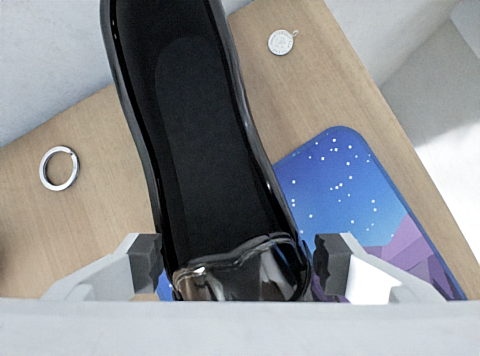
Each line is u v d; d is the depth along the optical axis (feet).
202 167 0.503
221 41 0.325
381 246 0.537
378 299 0.274
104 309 0.194
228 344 0.164
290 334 0.170
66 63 0.585
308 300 0.322
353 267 0.299
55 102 0.673
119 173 0.619
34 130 0.654
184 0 0.440
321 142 0.577
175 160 0.504
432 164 2.618
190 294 0.305
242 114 0.329
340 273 0.309
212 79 0.517
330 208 0.557
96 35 0.560
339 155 0.570
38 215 0.623
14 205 0.632
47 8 0.459
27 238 0.618
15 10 0.432
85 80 0.659
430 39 2.028
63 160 0.636
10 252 0.617
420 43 2.050
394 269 0.269
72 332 0.174
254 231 0.504
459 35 1.790
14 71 0.534
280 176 0.575
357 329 0.172
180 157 0.506
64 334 0.172
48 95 0.640
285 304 0.198
